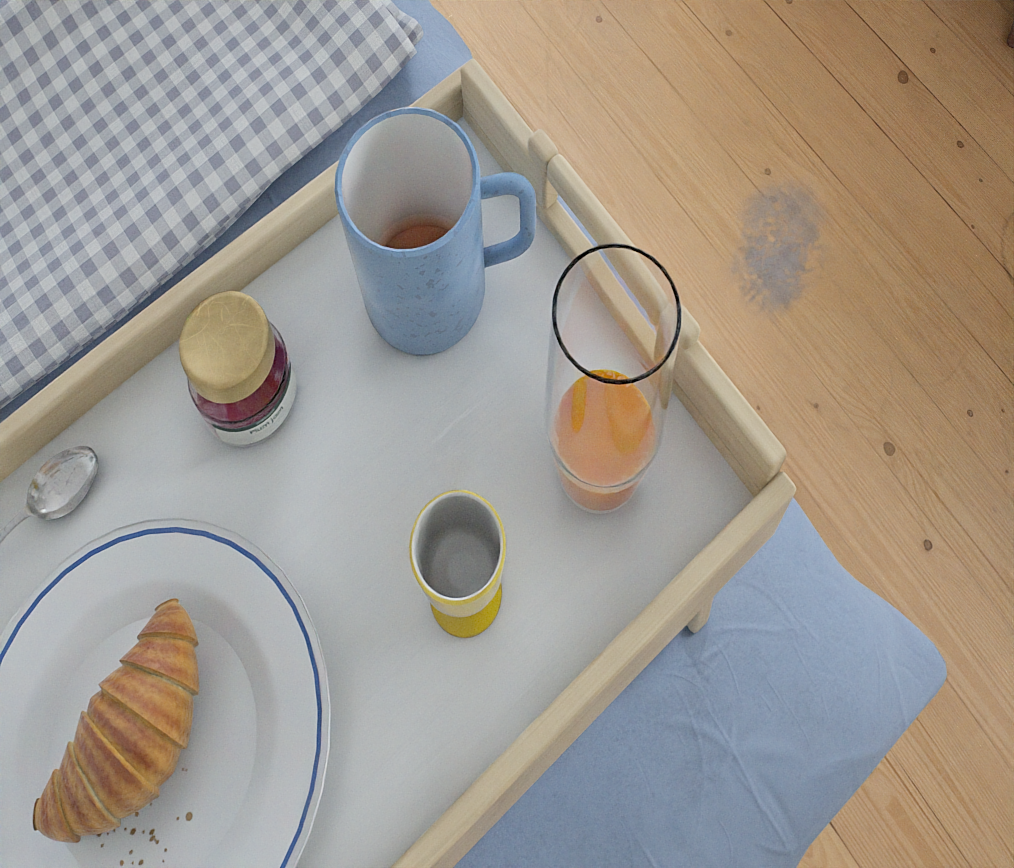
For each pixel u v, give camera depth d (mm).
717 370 532
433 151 554
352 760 500
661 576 531
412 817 489
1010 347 1446
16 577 541
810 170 1568
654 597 527
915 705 825
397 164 562
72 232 870
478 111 622
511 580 533
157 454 566
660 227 1544
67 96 922
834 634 760
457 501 489
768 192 1557
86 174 897
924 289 1486
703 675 734
